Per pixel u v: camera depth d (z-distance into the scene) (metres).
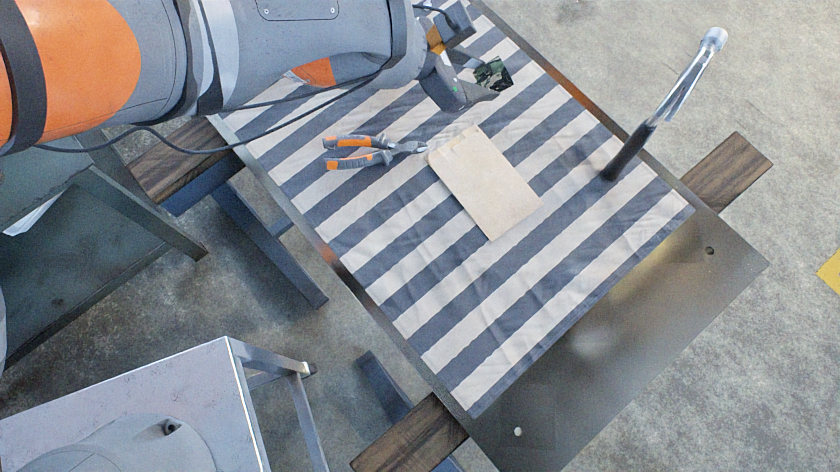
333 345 1.493
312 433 1.230
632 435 1.411
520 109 0.982
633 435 1.411
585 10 1.829
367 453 0.827
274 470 1.396
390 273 0.890
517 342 0.852
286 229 1.532
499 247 0.901
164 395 0.816
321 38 0.477
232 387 0.818
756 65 1.753
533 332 0.857
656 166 0.944
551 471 0.795
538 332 0.857
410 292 0.880
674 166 1.646
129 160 1.677
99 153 1.478
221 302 1.535
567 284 0.880
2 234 1.409
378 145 0.942
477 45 1.026
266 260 1.571
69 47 0.304
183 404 0.812
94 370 1.481
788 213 1.595
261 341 1.499
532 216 0.918
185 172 0.978
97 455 0.619
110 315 1.527
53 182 0.975
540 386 0.832
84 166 0.984
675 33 1.795
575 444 0.806
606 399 0.825
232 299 1.537
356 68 0.559
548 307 0.869
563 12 1.828
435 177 0.942
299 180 0.944
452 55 0.797
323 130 0.974
